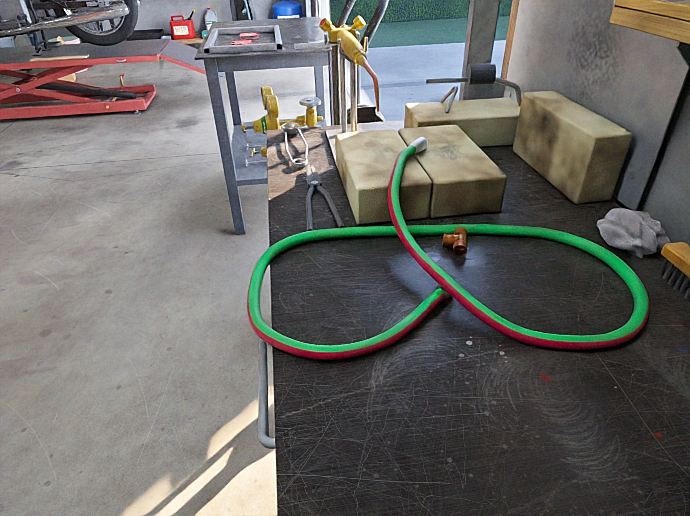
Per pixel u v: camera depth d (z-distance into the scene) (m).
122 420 1.502
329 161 0.911
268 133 1.045
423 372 0.476
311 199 0.785
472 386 0.460
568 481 0.379
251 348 1.746
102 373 1.665
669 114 0.636
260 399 0.533
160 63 5.607
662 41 0.635
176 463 1.376
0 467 1.380
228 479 1.331
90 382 1.633
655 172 0.690
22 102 4.318
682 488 0.372
